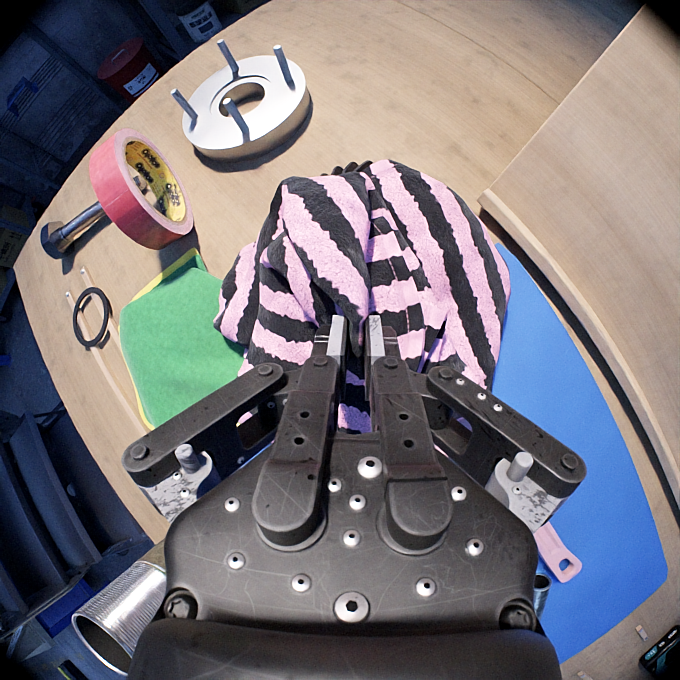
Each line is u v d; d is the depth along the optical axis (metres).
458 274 0.180
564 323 0.218
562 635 0.200
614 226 0.152
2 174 0.942
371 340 0.121
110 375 0.257
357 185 0.142
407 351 0.148
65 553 0.801
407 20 0.236
